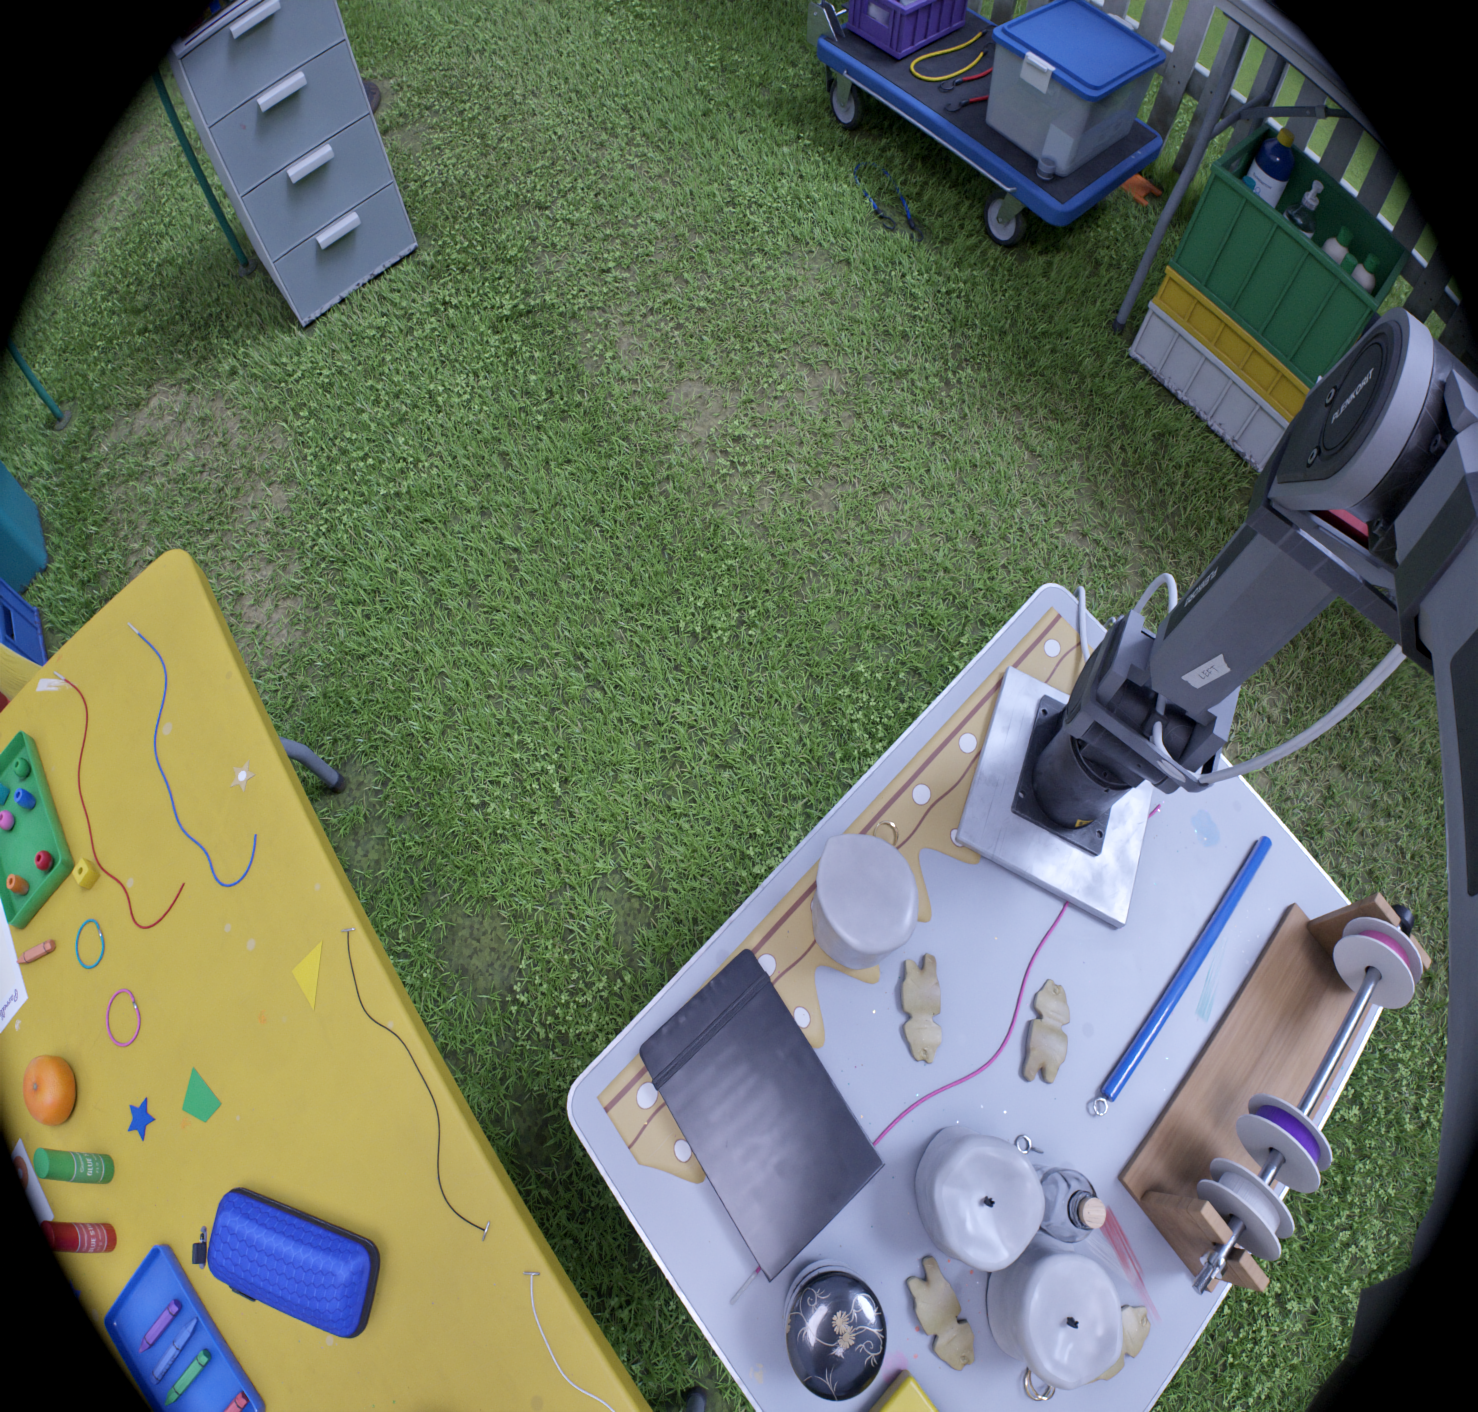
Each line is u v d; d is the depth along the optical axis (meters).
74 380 1.634
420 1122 0.629
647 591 1.405
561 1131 1.081
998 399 1.573
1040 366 1.610
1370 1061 1.078
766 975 0.537
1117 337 1.649
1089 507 1.473
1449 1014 0.115
